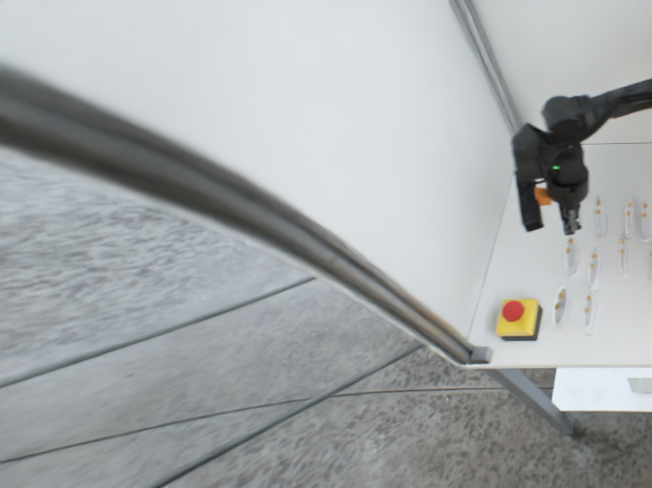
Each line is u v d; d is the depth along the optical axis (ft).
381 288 1.948
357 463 5.275
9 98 1.204
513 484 4.998
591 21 2.953
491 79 3.266
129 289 6.802
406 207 2.282
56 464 5.744
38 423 5.987
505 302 2.855
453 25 2.820
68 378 6.216
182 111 1.447
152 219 7.453
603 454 5.096
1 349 6.488
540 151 2.133
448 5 2.775
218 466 5.476
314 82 1.789
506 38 3.077
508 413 5.413
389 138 2.168
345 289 1.892
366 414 5.548
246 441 5.562
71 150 1.243
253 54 1.614
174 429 5.748
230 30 1.575
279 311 6.433
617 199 3.521
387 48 2.191
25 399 6.144
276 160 1.632
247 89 1.580
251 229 1.515
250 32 1.620
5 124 1.192
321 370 5.906
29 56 1.300
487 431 5.317
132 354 6.291
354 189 1.940
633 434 5.192
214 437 5.638
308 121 1.749
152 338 6.381
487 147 3.250
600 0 2.836
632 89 2.128
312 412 5.633
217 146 1.495
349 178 1.916
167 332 6.402
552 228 3.390
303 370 5.930
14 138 1.234
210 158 1.375
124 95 1.376
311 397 5.732
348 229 1.904
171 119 1.427
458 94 2.844
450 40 2.773
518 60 3.217
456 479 5.075
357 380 5.777
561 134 2.069
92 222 7.451
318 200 1.770
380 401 5.616
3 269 7.080
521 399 3.737
